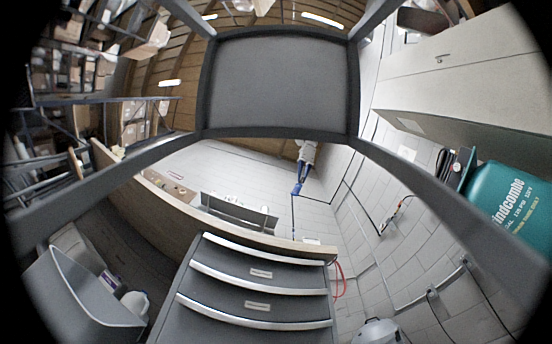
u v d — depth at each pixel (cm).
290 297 28.8
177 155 212.0
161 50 176.8
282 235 146.9
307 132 33.2
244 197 186.2
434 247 37.7
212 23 176.7
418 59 30.1
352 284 95.7
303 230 164.5
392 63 60.7
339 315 59.7
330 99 32.0
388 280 63.1
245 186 211.3
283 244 44.5
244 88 30.8
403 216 83.6
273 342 12.4
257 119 34.6
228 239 42.5
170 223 42.6
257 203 184.7
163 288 36.9
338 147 279.7
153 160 15.3
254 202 184.4
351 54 22.6
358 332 28.7
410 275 45.3
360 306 66.6
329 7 153.3
